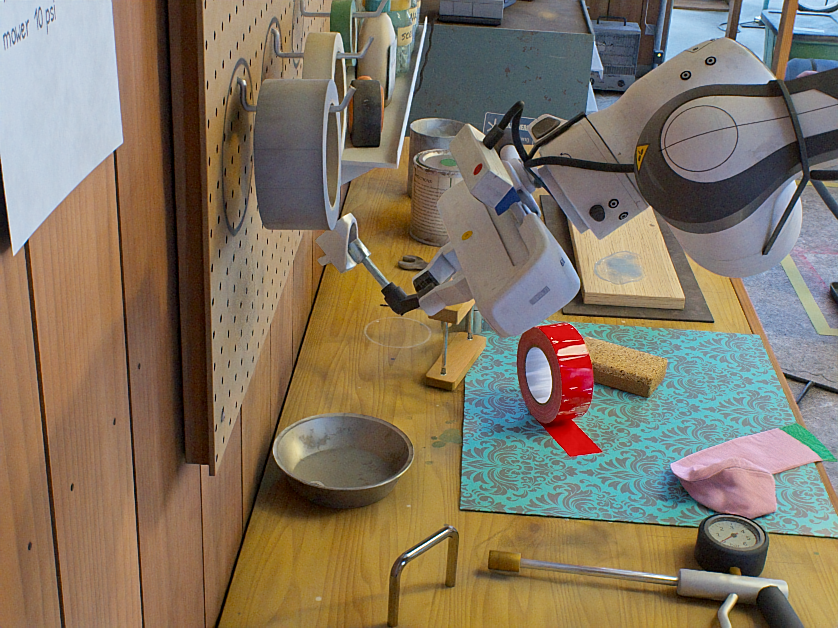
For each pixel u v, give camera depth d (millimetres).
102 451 692
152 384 799
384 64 1492
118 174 685
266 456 1347
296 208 867
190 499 948
